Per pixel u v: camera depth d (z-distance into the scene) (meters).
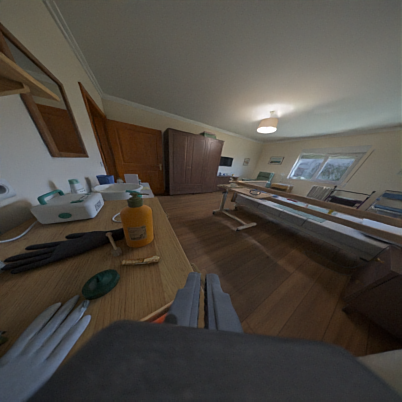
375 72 1.090
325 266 1.139
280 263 1.127
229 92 1.579
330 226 1.193
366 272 0.779
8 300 0.196
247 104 1.839
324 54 0.968
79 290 0.220
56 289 0.218
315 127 2.514
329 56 0.980
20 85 0.308
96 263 0.277
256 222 1.936
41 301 0.199
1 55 0.232
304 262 1.166
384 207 2.123
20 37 0.533
